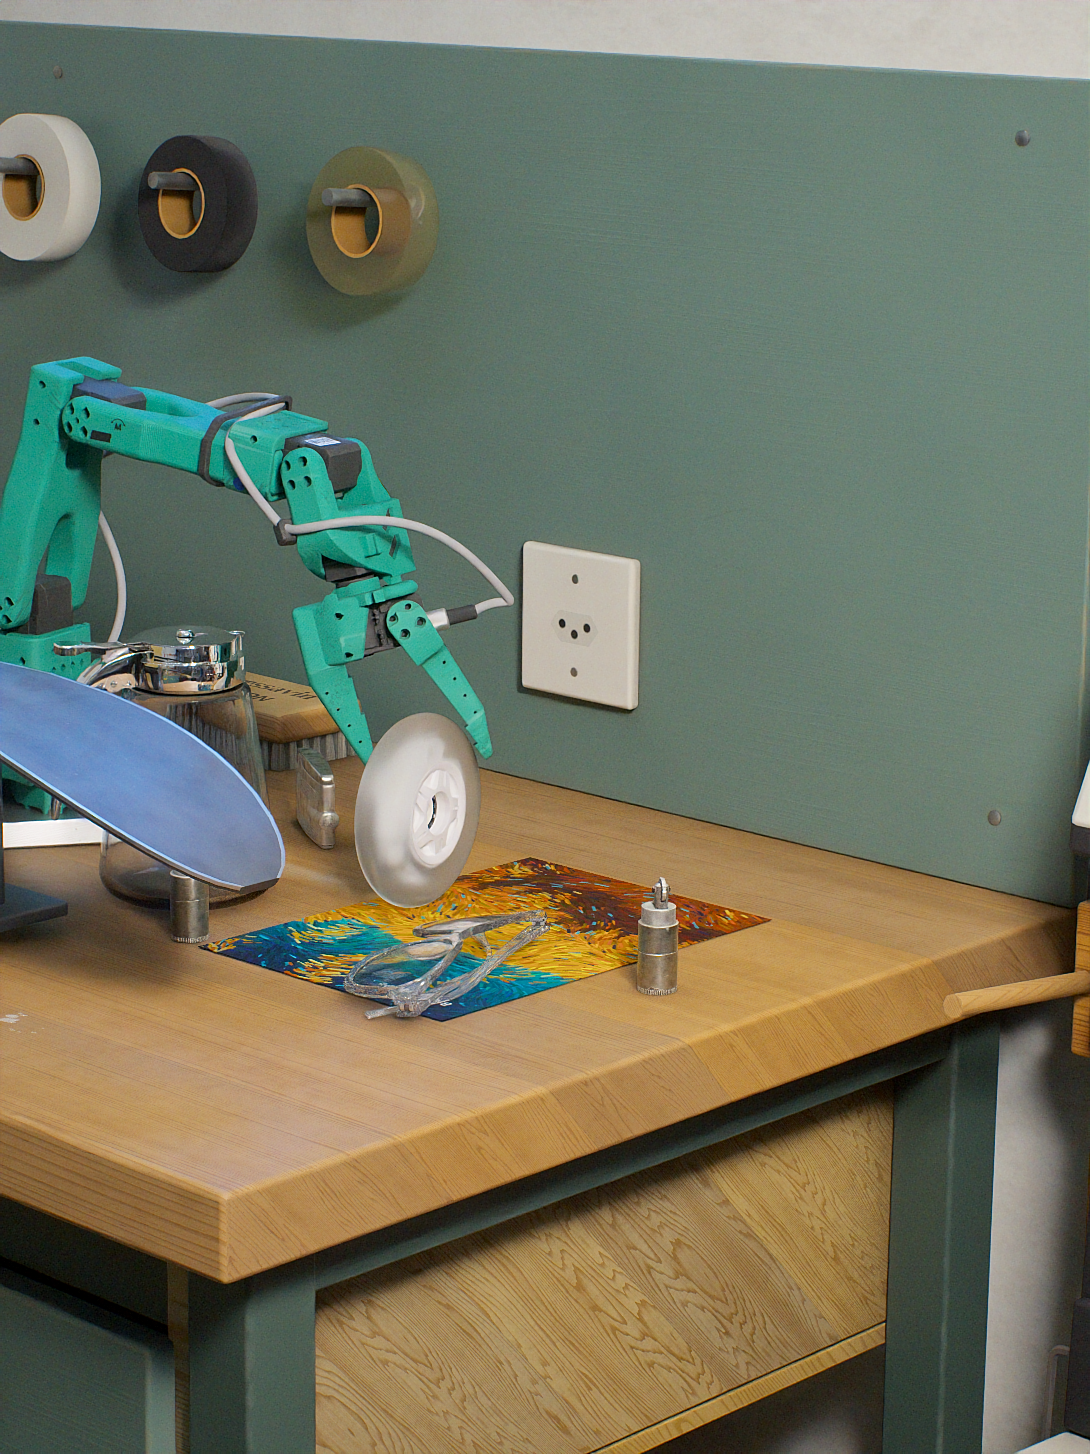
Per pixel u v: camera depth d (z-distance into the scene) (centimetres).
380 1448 164.5
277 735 212.2
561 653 206.9
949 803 190.5
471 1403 168.6
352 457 183.3
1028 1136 194.9
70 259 232.6
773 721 198.0
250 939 179.1
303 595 222.4
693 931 181.3
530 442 207.2
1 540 190.8
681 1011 168.8
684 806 203.5
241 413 184.5
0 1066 159.9
